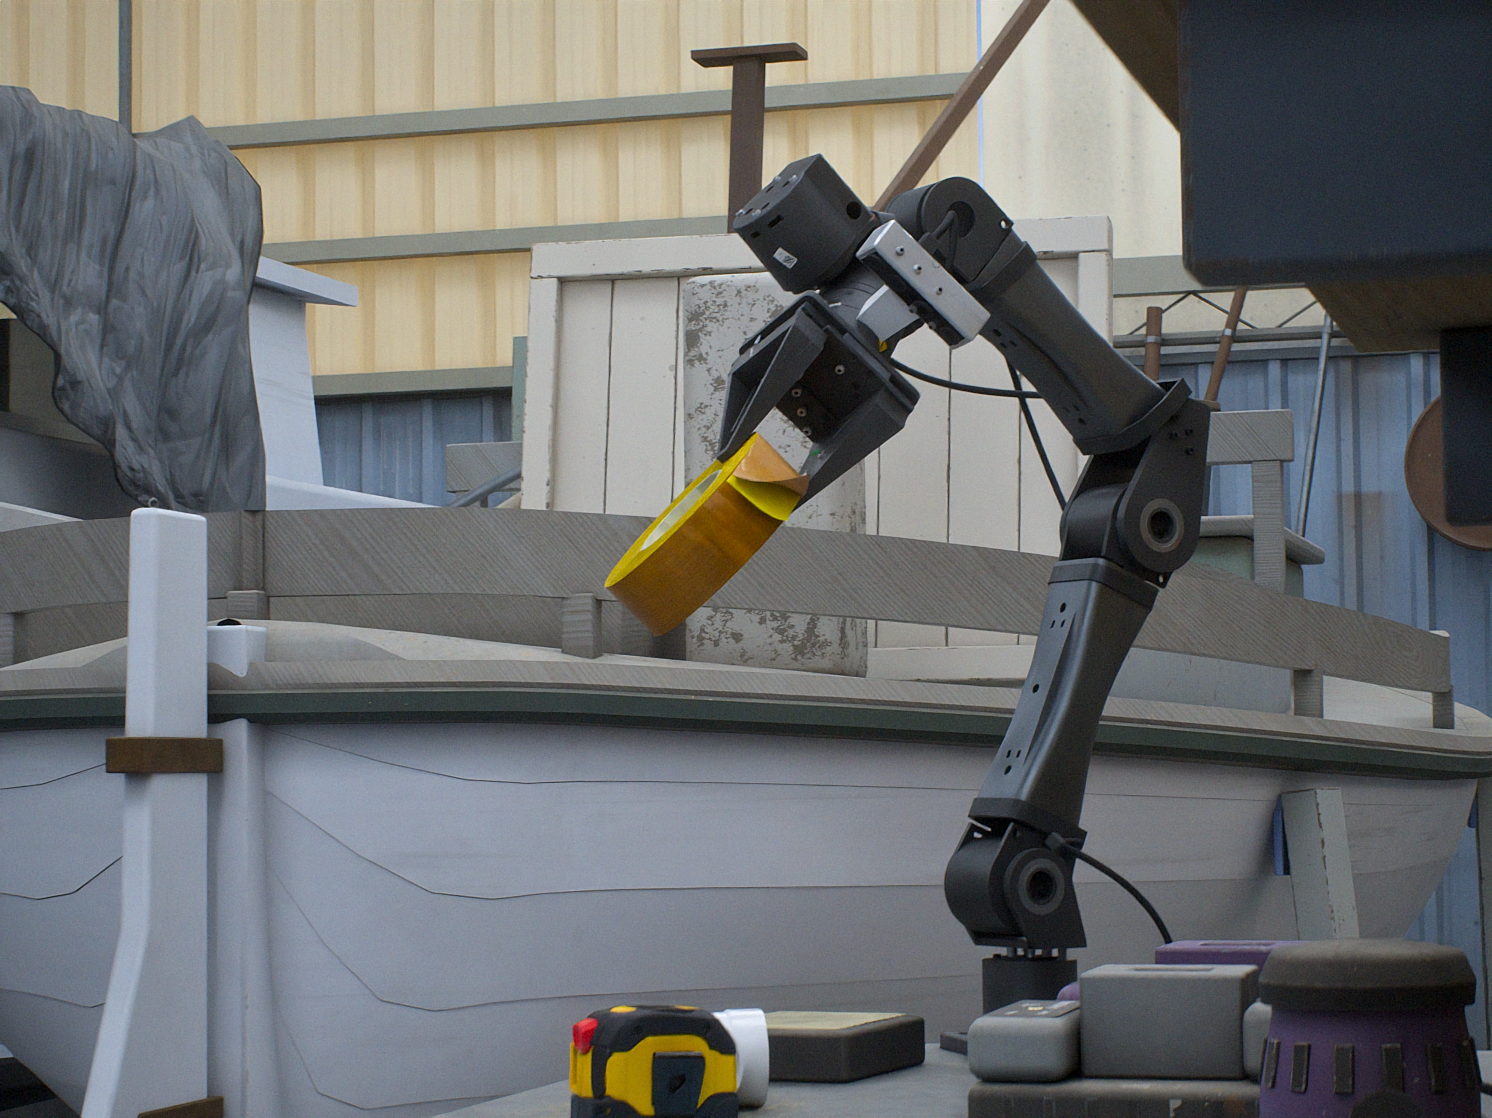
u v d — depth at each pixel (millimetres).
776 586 3463
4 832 3525
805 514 3703
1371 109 648
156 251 6534
